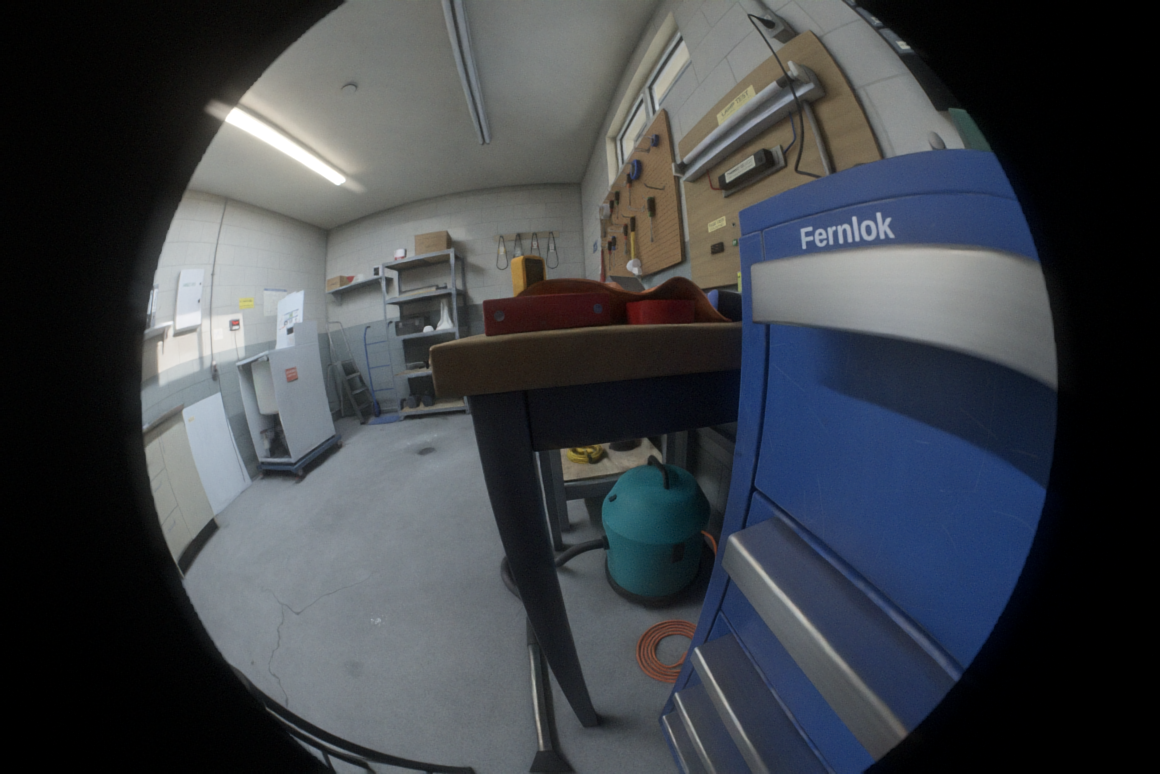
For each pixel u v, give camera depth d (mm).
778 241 114
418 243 2531
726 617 178
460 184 2608
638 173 1233
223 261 684
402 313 2988
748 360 154
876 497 72
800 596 80
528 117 1645
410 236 2789
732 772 67
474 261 3059
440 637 627
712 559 976
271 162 615
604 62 1063
